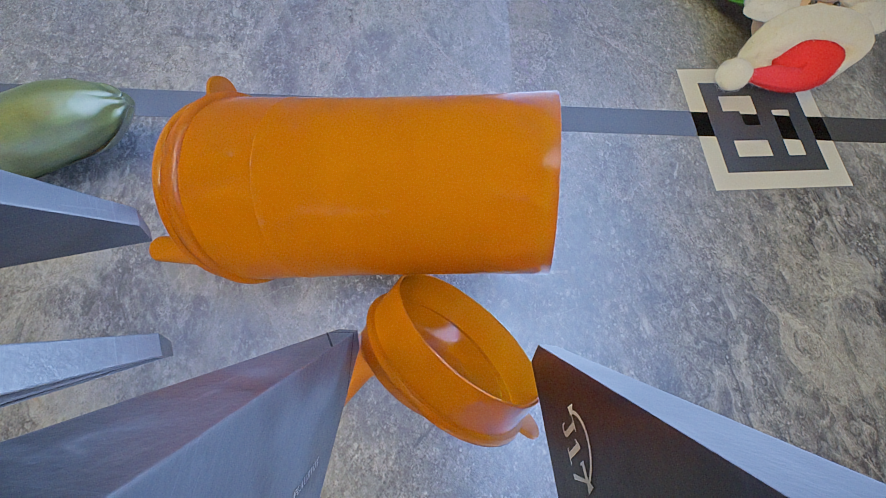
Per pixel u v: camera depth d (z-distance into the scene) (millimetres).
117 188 174
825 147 207
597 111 204
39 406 144
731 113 210
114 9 205
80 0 206
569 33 221
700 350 167
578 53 217
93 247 103
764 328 172
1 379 66
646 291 174
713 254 182
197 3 210
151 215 171
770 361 168
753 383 164
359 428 149
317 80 199
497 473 147
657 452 55
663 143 201
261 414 52
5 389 66
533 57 214
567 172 192
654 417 57
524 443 151
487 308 167
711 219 188
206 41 203
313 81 199
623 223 185
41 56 193
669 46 223
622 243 181
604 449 71
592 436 77
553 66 213
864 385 167
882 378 169
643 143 200
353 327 161
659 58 220
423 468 146
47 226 90
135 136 182
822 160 204
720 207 191
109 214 97
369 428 149
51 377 72
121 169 177
